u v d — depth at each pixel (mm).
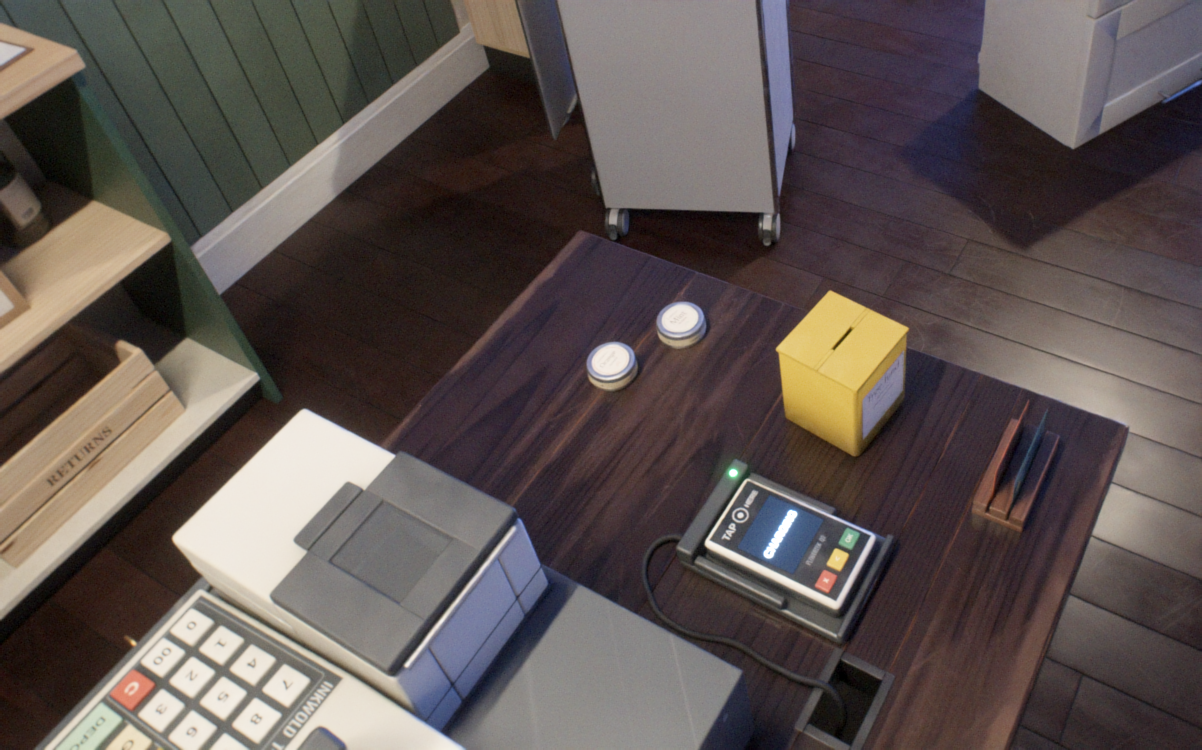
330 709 696
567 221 2682
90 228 2015
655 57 2238
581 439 1050
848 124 2855
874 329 978
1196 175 2577
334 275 2621
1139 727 1673
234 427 2300
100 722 737
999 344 2259
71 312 1862
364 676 716
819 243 2535
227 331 2181
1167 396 2121
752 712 840
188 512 2150
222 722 711
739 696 760
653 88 2295
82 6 2129
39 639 1975
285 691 713
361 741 679
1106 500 1967
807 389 981
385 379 2358
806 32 3197
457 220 2726
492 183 2821
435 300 2523
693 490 995
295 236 2743
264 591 727
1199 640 1763
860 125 2847
